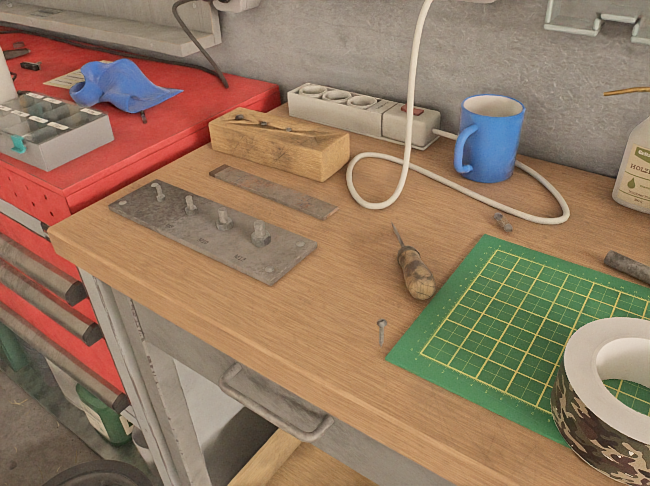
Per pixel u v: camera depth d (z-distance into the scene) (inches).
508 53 28.33
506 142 26.33
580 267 21.82
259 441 53.57
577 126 28.09
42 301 36.34
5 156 30.62
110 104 36.57
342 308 20.54
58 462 54.57
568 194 26.64
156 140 31.50
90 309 33.51
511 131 26.06
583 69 26.52
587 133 27.96
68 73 42.45
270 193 27.26
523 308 20.01
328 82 36.33
